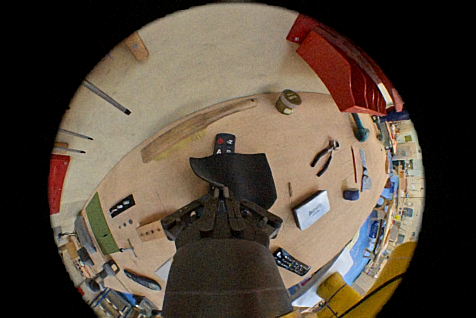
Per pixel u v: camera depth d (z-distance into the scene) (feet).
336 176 1.025
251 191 0.908
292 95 0.710
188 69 0.381
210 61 0.377
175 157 0.871
